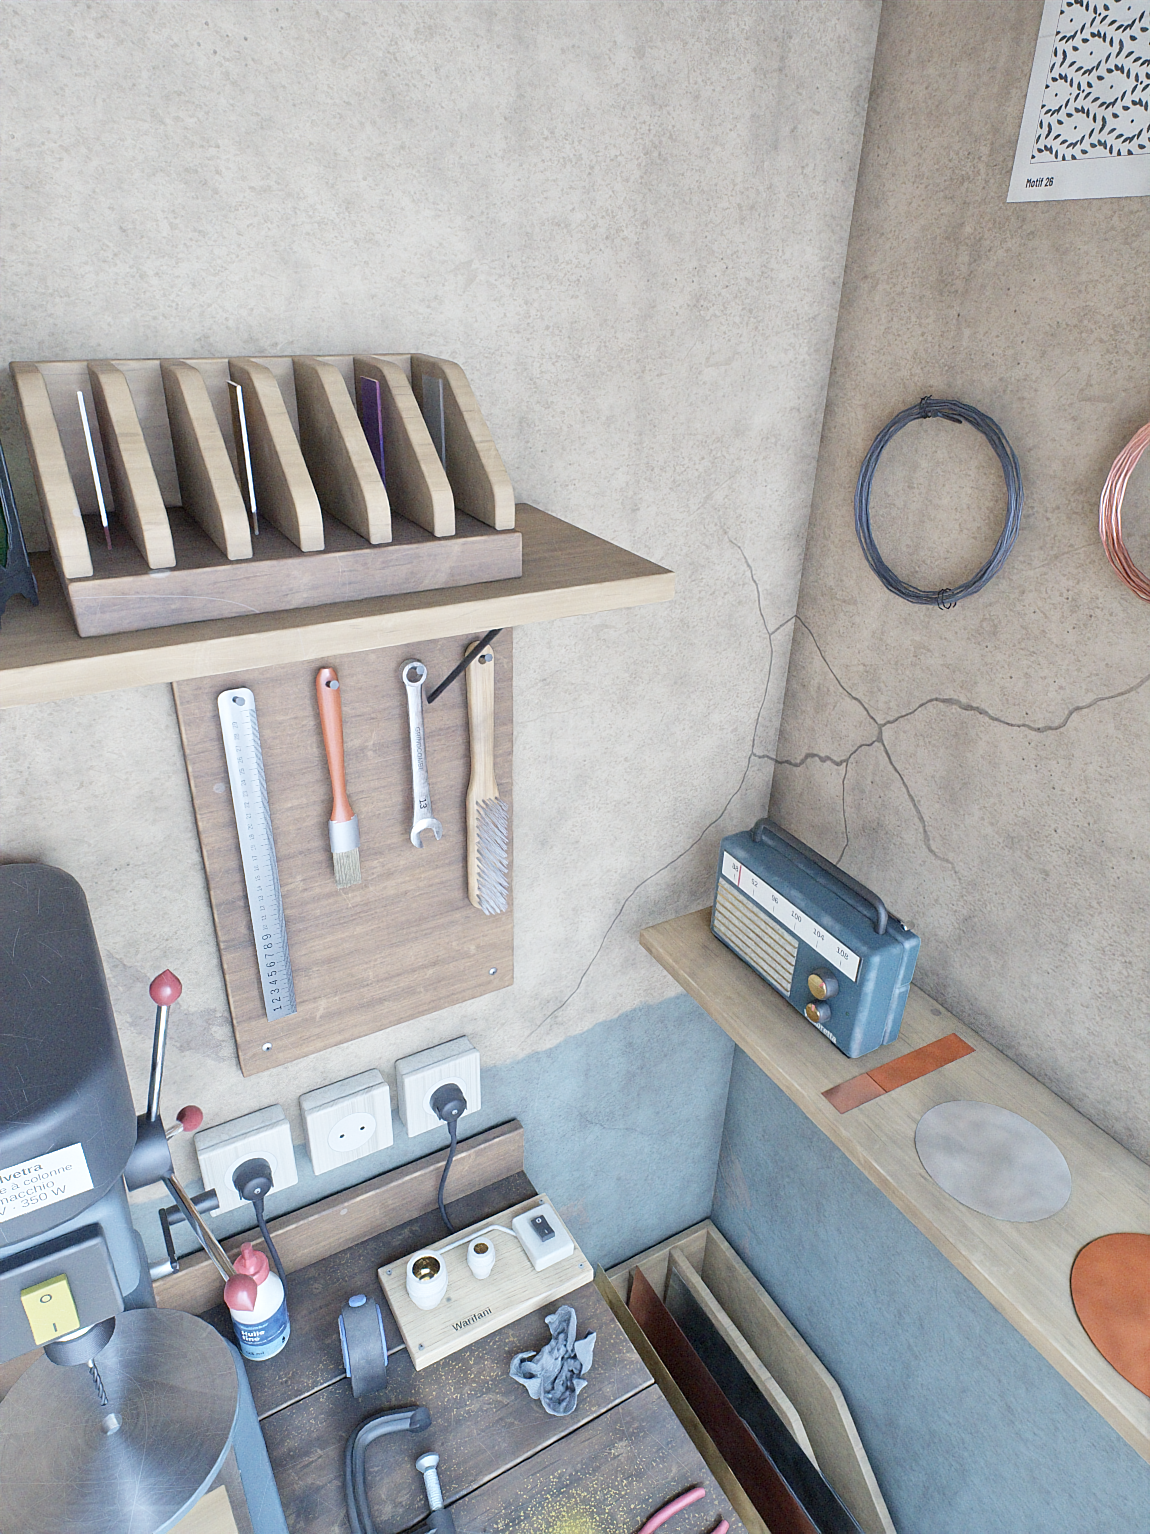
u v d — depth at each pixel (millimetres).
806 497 966
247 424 608
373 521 572
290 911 850
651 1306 1340
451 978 978
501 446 784
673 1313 1432
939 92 758
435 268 701
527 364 766
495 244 715
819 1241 1235
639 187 750
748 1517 1070
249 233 635
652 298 795
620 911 1087
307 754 794
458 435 632
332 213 654
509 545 611
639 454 851
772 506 950
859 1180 1137
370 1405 919
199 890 817
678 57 723
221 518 532
